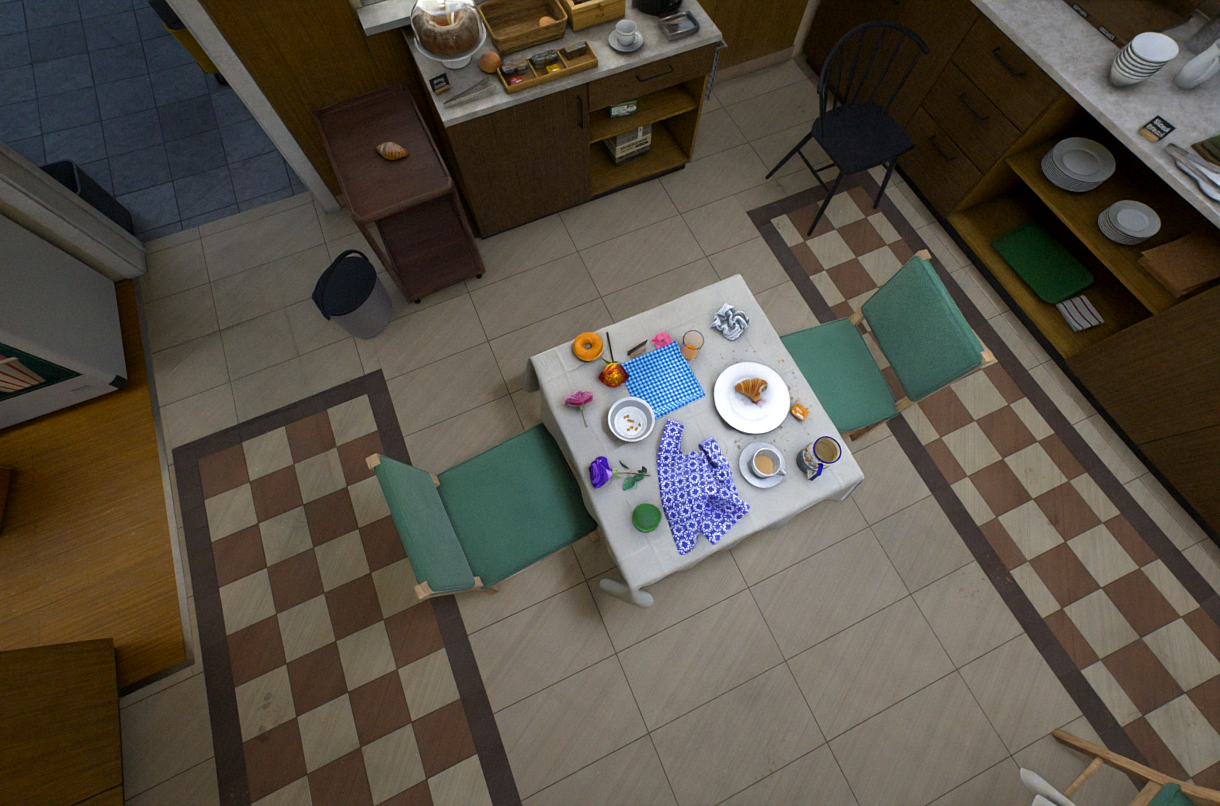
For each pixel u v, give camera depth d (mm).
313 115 2220
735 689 2095
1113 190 2350
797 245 2865
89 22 3465
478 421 2498
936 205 2815
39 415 2441
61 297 2343
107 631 2167
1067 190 2351
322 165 2662
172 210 2940
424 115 2658
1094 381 2410
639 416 1703
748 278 2788
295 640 2153
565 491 1901
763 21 3027
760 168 3061
